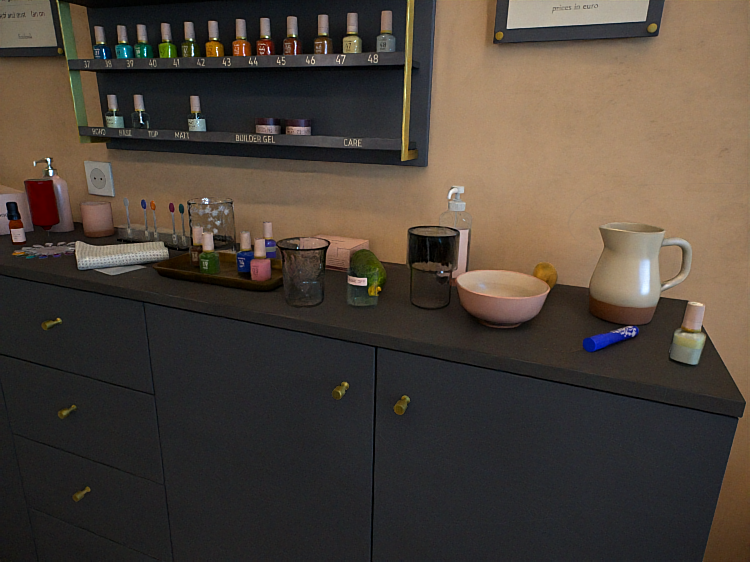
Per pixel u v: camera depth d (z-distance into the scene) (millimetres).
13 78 1297
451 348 647
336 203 1045
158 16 1068
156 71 1079
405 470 732
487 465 678
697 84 763
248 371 797
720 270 816
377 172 992
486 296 670
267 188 1099
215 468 887
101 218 1173
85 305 902
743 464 882
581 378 594
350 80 947
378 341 686
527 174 888
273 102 1020
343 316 739
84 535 1103
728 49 739
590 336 689
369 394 720
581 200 866
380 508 769
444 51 886
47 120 1292
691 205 807
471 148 912
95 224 1170
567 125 843
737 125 759
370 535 791
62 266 953
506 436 656
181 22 1051
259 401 805
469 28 861
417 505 740
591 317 757
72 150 1288
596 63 805
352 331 698
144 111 1149
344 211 1043
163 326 842
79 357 947
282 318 738
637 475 604
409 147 899
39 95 1279
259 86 1022
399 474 738
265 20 934
